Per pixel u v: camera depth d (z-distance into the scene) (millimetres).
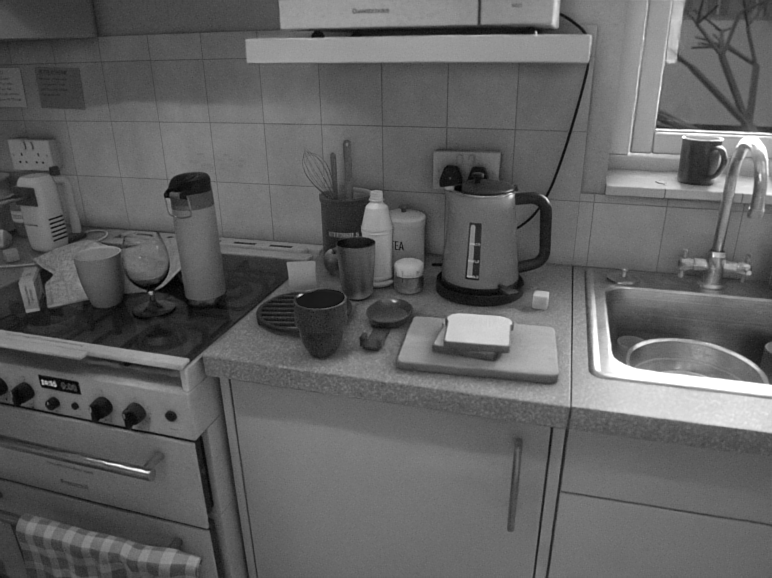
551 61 890
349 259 1160
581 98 1222
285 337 1063
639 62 1339
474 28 1064
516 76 1258
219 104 1472
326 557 1166
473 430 959
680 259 1241
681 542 929
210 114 1489
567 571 1014
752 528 886
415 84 1323
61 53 1542
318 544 1159
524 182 1336
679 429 819
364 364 971
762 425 798
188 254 1138
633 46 1329
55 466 1158
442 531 1058
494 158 1302
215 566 1138
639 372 929
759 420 809
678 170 1297
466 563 1070
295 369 963
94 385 1047
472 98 1300
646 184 1280
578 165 1290
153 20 1445
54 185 1488
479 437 961
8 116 1666
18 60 1587
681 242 1289
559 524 981
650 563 961
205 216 1121
